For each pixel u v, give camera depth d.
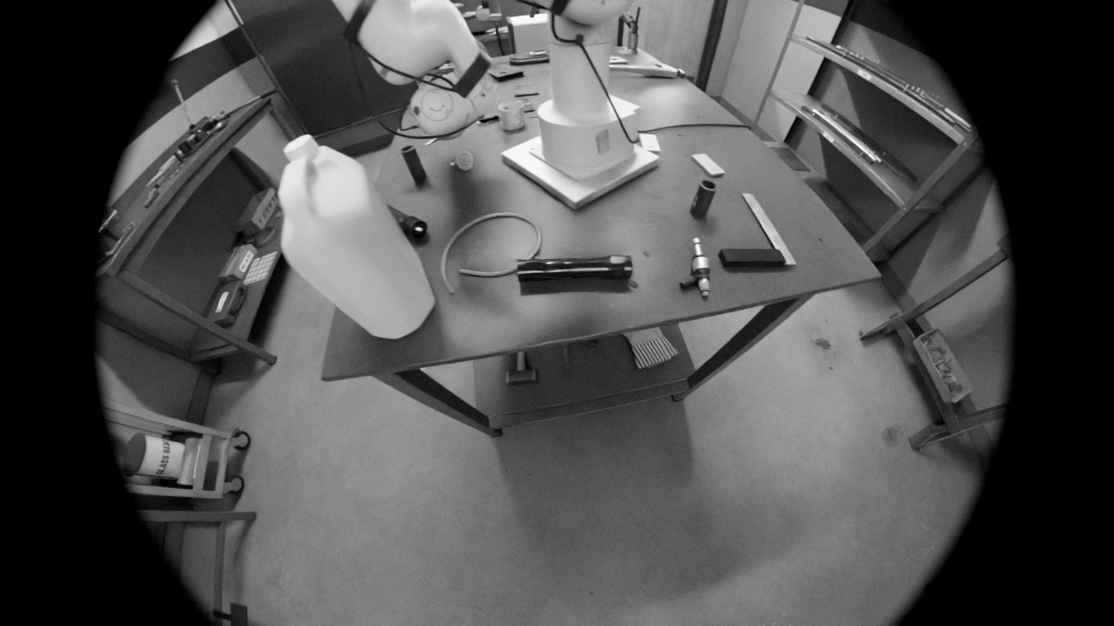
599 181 0.402
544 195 0.416
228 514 0.749
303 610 0.701
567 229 0.377
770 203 0.396
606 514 0.902
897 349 1.089
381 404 1.131
